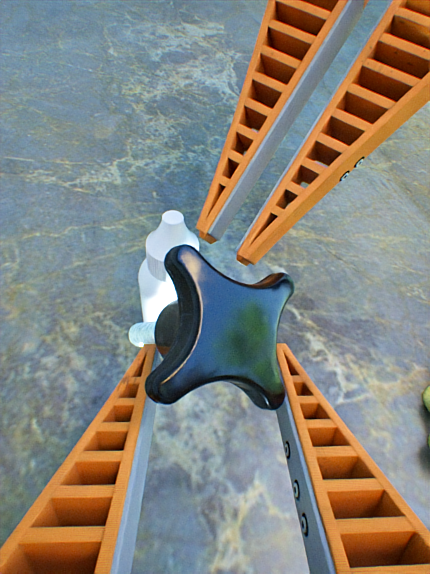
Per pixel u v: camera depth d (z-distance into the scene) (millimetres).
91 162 314
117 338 216
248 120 125
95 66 426
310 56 112
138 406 95
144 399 97
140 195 296
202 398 200
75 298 229
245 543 162
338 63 523
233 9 616
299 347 227
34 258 244
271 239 118
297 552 162
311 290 256
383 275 274
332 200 323
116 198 290
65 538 65
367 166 364
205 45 504
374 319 248
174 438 186
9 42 439
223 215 120
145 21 533
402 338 241
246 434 191
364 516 80
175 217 150
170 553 157
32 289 229
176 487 172
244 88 118
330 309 248
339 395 211
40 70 404
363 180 348
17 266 238
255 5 645
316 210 311
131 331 150
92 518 76
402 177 360
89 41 467
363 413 206
